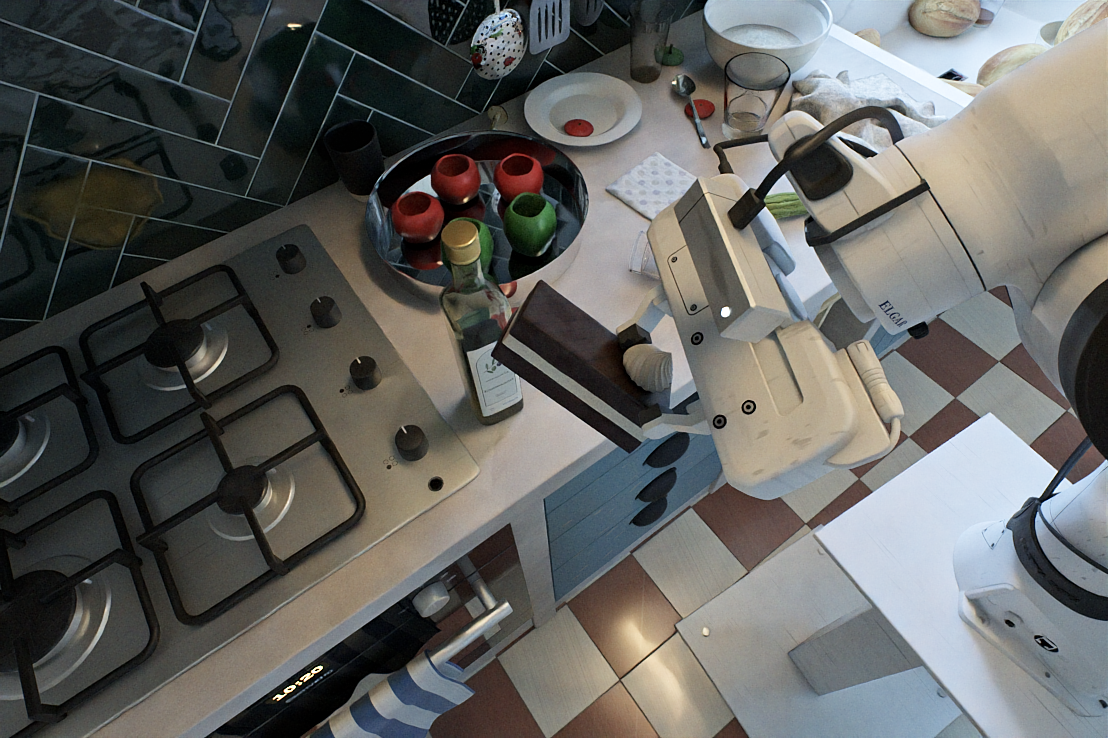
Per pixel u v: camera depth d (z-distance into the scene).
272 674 0.627
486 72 1.032
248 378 0.787
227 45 0.778
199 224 0.917
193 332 0.817
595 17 1.002
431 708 0.933
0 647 0.615
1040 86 0.267
